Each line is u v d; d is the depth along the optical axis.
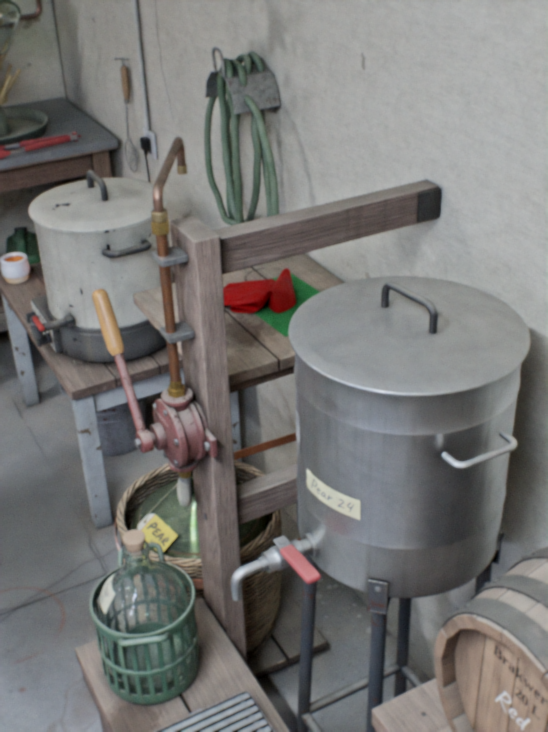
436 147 1.682
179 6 2.499
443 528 1.369
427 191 1.683
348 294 1.460
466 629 1.107
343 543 1.421
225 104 2.200
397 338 1.323
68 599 2.535
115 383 2.544
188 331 1.578
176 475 2.337
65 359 2.629
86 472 2.673
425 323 1.355
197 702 1.752
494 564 1.887
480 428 1.299
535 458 1.673
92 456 2.641
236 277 2.133
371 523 1.372
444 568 1.413
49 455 3.087
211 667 1.821
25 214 3.818
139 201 2.488
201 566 2.034
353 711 2.202
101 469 2.677
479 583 1.573
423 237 1.795
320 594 2.523
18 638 2.423
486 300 1.435
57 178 3.215
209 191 2.664
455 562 1.416
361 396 1.266
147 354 2.639
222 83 2.163
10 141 3.127
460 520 1.374
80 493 2.915
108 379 2.533
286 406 2.598
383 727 1.327
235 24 2.243
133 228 2.423
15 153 3.098
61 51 3.577
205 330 1.553
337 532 1.415
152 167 3.025
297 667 2.317
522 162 1.494
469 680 1.134
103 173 3.275
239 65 2.100
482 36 1.496
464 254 1.696
